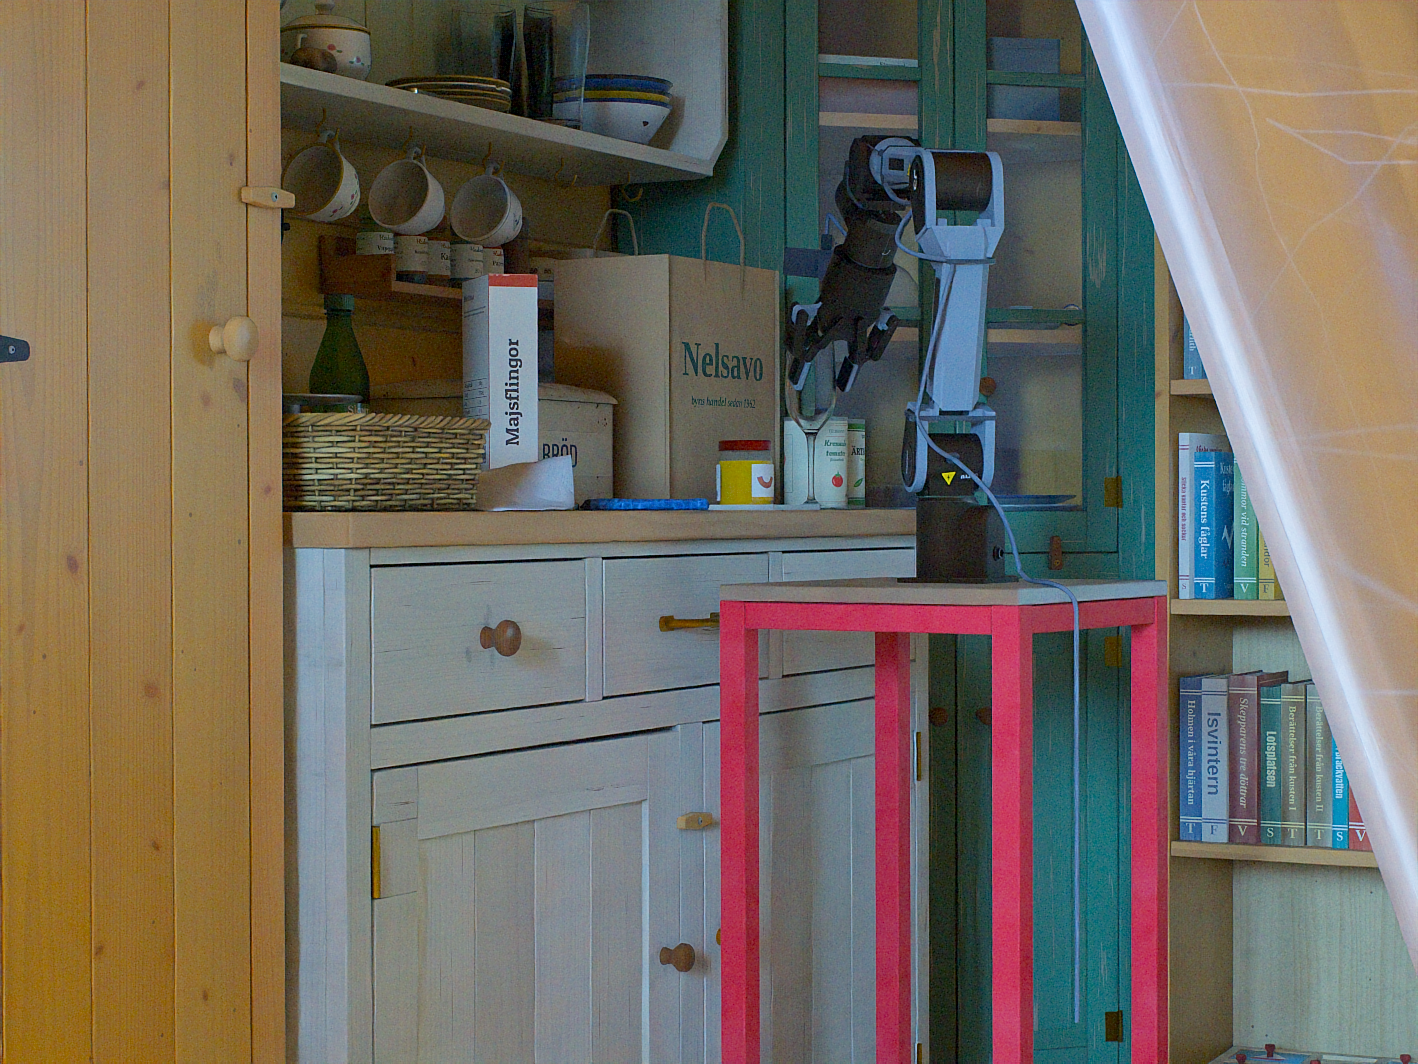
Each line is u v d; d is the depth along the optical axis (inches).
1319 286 7.38
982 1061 147.17
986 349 146.85
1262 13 7.45
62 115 83.10
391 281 122.34
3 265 80.89
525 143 126.73
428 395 121.64
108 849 85.00
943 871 146.42
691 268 131.83
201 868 88.95
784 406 143.69
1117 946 149.38
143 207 86.38
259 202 90.69
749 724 111.17
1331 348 7.38
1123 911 149.49
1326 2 7.39
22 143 81.58
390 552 95.68
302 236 123.19
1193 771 146.88
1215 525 146.86
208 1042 89.27
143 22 86.35
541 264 135.23
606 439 129.43
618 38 141.97
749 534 117.97
